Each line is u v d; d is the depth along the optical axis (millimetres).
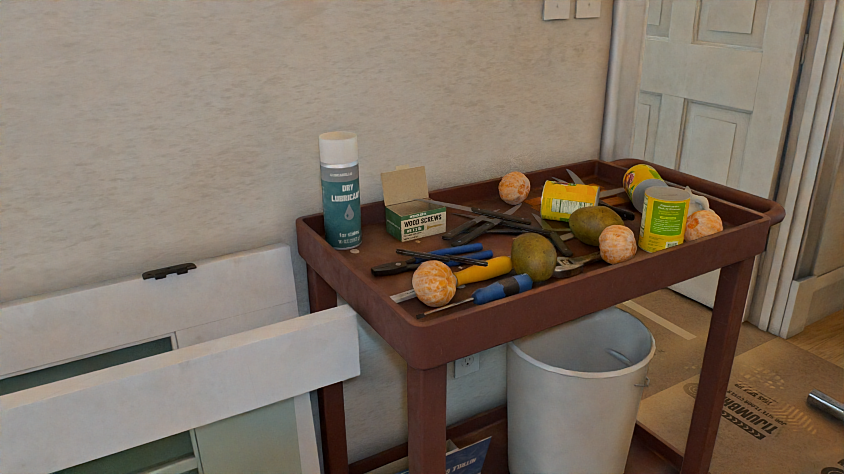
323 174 1115
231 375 890
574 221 1146
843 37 1951
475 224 1238
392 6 1180
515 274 1059
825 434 1852
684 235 1140
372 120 1237
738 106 2264
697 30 2349
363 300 966
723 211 1252
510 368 1360
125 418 832
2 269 996
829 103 2030
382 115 1244
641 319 2490
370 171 1271
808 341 2321
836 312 2511
